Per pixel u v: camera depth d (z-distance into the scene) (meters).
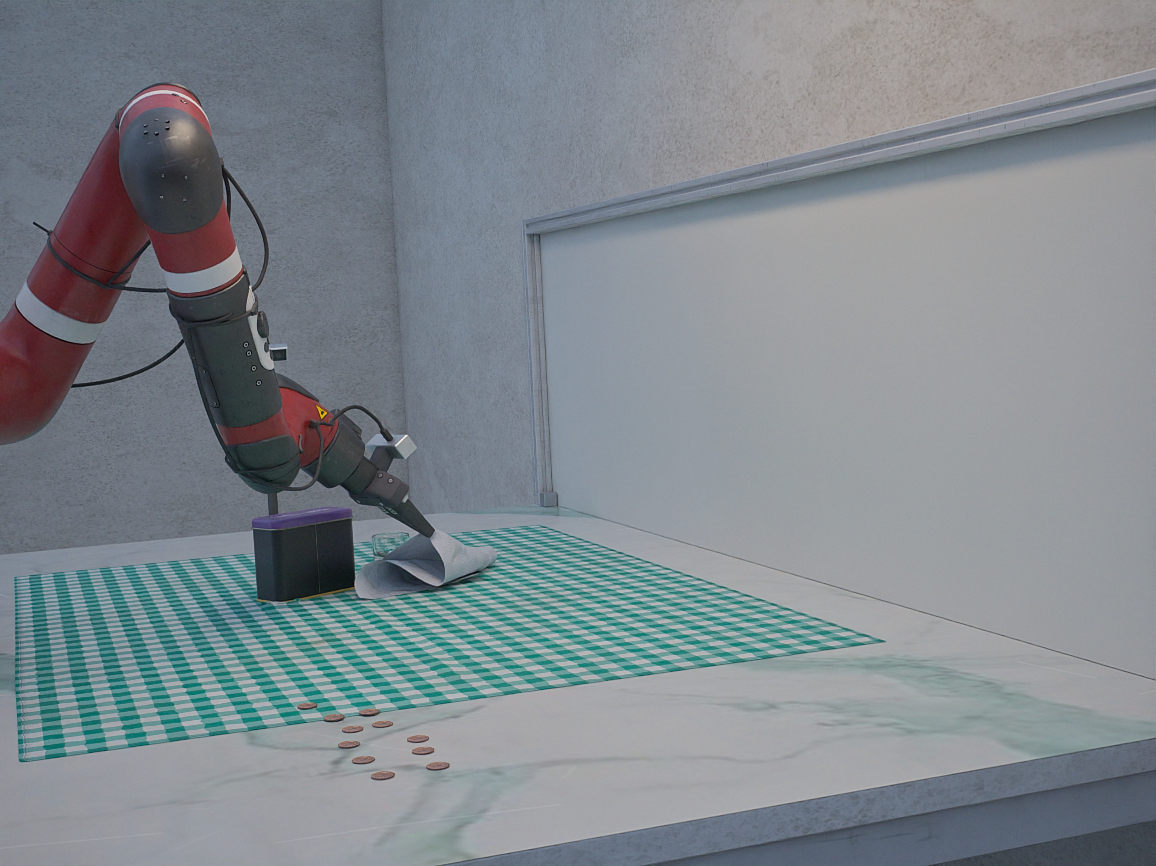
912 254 1.786
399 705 1.496
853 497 1.952
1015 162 1.594
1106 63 1.527
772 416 2.143
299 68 4.177
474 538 2.620
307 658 1.731
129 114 1.723
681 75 2.457
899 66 1.872
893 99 1.890
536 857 1.078
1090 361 1.506
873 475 1.902
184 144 1.635
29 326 1.847
